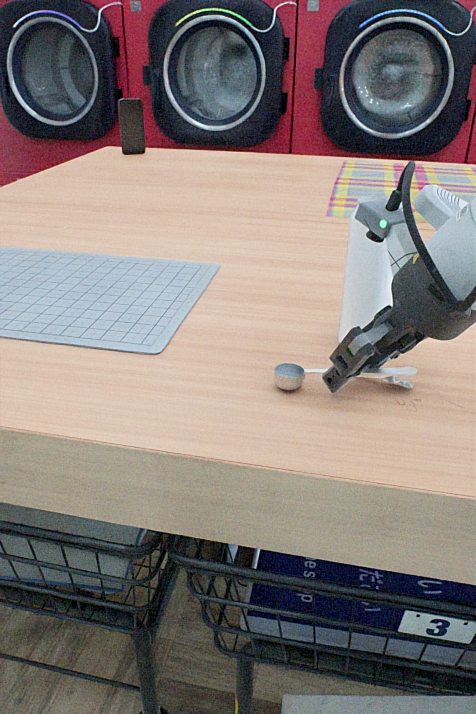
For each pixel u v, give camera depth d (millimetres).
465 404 555
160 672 1114
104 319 709
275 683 1097
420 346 660
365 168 1591
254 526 503
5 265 876
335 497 468
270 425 522
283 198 1276
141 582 628
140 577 1316
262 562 853
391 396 566
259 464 473
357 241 580
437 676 706
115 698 1067
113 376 595
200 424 522
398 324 468
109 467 507
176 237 1015
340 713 486
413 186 1398
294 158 1722
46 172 1514
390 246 482
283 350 648
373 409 546
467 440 504
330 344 662
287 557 862
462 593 804
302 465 473
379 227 479
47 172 1514
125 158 1699
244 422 525
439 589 811
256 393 569
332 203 1239
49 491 540
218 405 549
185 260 909
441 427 521
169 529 529
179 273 850
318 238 1018
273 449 491
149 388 575
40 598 805
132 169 1552
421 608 535
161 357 631
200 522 515
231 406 548
